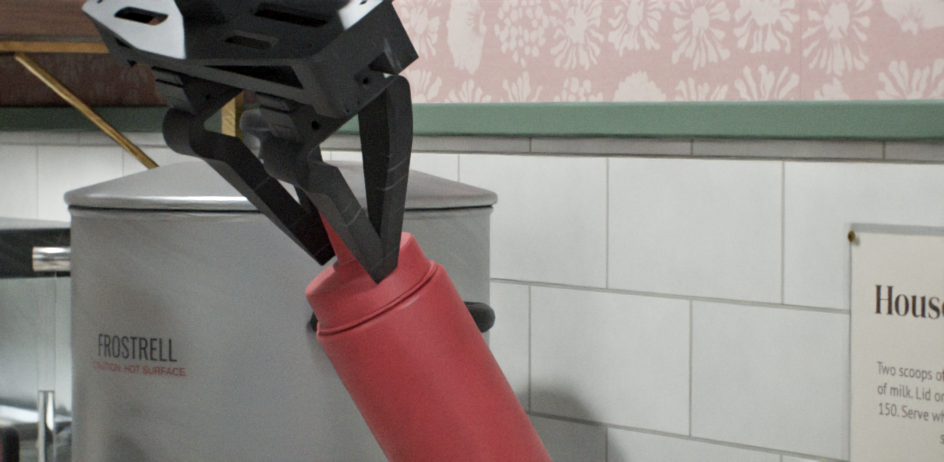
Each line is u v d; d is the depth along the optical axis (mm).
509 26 1608
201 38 910
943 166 1284
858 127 1321
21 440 1912
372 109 932
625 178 1492
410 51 885
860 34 1353
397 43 881
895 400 1313
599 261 1514
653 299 1474
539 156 1560
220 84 961
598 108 1498
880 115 1308
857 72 1355
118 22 951
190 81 953
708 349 1436
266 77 900
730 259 1418
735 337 1417
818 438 1364
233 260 1351
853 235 1331
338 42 867
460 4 1651
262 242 1349
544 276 1559
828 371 1356
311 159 921
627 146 1490
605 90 1531
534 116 1549
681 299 1454
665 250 1464
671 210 1459
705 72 1456
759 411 1402
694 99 1464
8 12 1658
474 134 1602
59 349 1981
